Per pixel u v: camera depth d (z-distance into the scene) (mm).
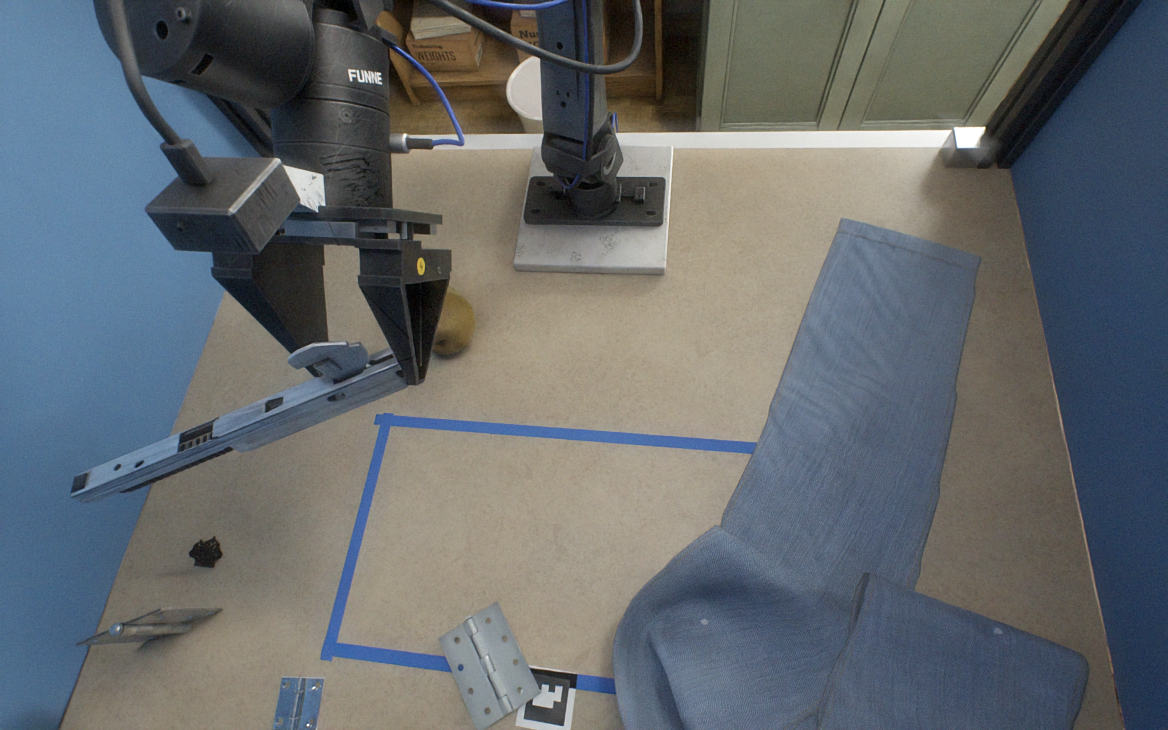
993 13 1329
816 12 1365
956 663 546
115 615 670
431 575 646
